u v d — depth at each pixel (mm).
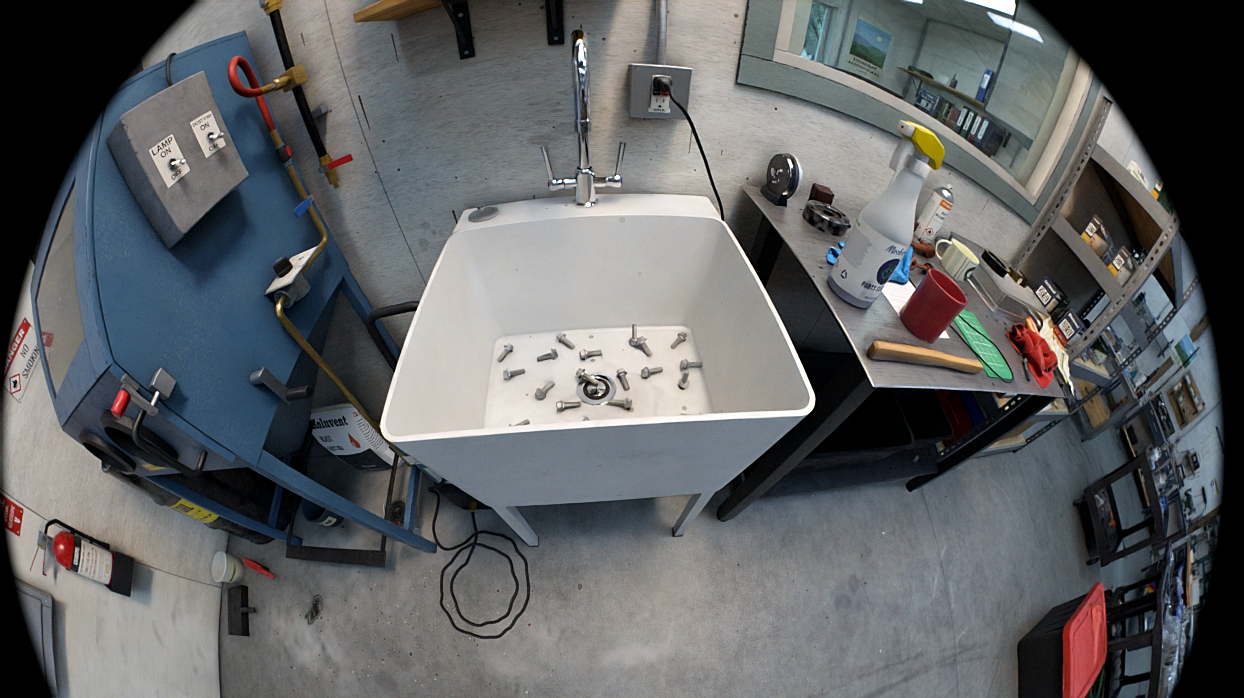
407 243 677
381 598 1049
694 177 611
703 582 1104
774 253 687
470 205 627
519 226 592
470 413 665
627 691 947
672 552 1151
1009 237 536
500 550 1149
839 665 944
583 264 688
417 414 464
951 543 1113
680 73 370
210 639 786
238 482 854
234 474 831
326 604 1016
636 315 827
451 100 402
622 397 767
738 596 1079
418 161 502
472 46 309
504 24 284
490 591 1085
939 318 359
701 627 1037
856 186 574
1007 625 887
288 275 421
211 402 313
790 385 445
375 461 1183
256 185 301
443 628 1019
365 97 335
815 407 575
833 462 950
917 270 516
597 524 1195
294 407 617
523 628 1034
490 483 536
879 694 872
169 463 240
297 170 390
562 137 517
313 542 1122
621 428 388
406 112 397
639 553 1150
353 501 1211
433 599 1062
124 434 215
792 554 1138
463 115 437
